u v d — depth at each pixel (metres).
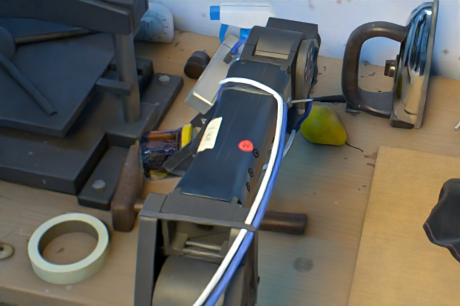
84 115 1.310
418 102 1.370
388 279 1.167
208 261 0.705
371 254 1.199
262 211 0.663
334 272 1.175
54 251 1.166
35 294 1.114
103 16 1.159
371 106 1.422
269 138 0.765
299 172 1.319
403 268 1.184
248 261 0.669
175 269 0.689
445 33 1.503
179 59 1.515
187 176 0.694
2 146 1.245
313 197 1.281
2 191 1.243
